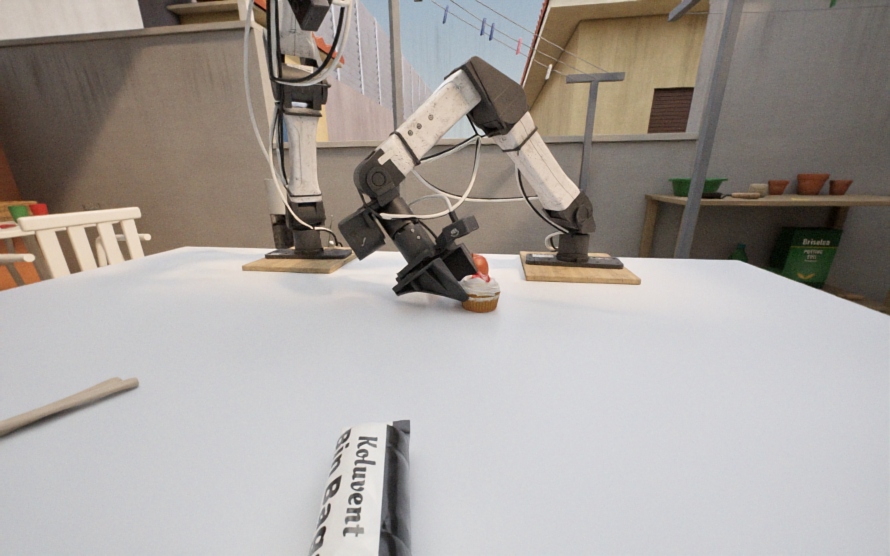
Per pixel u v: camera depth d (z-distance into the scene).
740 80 1.923
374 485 0.177
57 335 0.463
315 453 0.263
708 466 0.248
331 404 0.319
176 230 2.754
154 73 2.390
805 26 1.812
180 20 2.538
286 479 0.241
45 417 0.305
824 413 0.301
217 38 2.258
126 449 0.269
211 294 0.615
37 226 1.471
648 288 0.623
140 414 0.308
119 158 2.631
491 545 0.197
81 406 0.320
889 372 0.360
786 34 1.833
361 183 0.511
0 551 0.197
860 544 0.196
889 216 2.020
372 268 0.772
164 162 2.586
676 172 2.110
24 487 0.237
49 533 0.206
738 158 2.040
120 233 2.841
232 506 0.222
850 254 2.110
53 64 2.476
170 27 2.261
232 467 0.251
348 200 2.469
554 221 0.725
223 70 2.316
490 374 0.363
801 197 1.803
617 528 0.206
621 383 0.346
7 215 2.234
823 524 0.207
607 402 0.318
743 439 0.273
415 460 0.256
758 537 0.200
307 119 0.654
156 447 0.271
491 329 0.467
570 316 0.506
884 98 1.856
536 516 0.213
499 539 0.200
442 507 0.220
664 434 0.279
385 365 0.382
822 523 0.207
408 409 0.311
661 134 2.042
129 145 2.585
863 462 0.250
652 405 0.313
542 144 0.616
